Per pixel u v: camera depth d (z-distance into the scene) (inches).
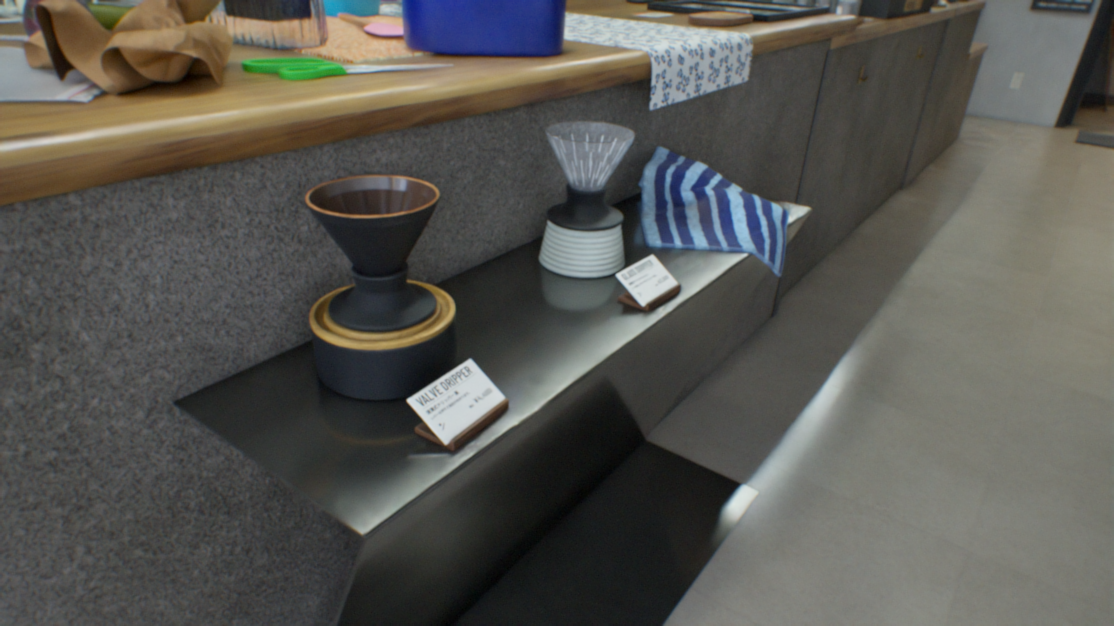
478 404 27.21
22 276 22.02
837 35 72.30
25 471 23.90
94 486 26.03
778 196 80.79
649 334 35.06
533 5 37.68
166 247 25.40
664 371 47.96
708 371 80.14
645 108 50.02
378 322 27.56
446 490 25.14
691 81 48.70
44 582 25.64
